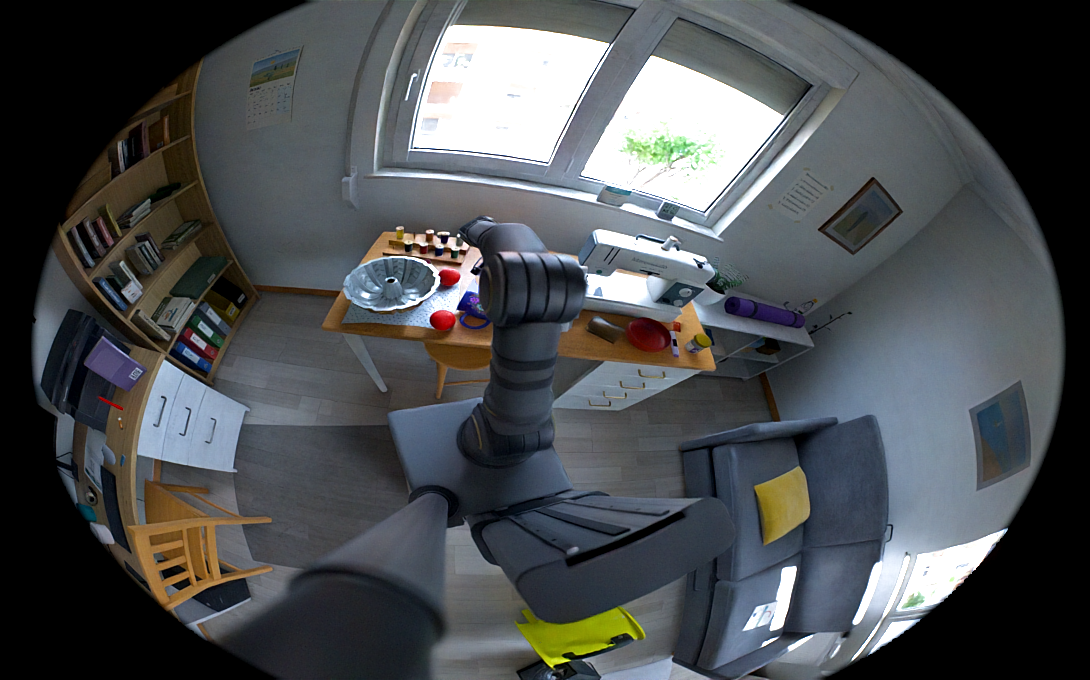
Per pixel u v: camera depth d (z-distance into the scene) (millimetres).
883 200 706
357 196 932
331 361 1354
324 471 1037
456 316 848
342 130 622
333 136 637
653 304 974
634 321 973
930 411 750
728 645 446
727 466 1145
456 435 557
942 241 631
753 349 1633
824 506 980
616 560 184
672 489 1409
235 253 1093
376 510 1008
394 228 1146
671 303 965
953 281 626
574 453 1421
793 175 779
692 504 231
